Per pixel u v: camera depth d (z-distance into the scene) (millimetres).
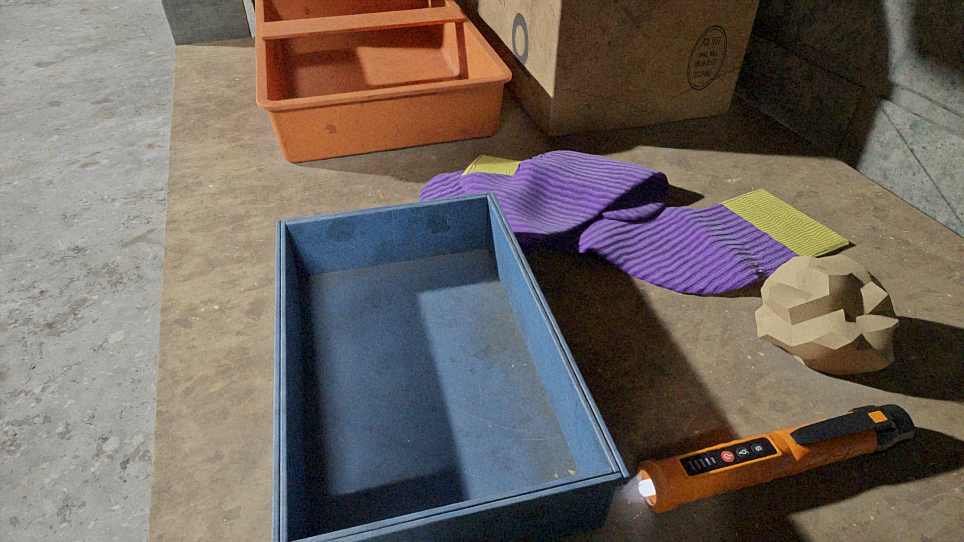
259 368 346
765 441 286
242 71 666
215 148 537
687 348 358
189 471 296
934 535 273
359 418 315
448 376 337
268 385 336
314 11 733
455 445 303
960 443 310
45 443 577
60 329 691
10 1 1593
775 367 348
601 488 243
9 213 864
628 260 414
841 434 286
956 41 434
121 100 1144
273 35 573
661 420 320
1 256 790
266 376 341
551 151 535
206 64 681
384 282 396
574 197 458
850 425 290
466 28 605
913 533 274
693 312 382
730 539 271
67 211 868
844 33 515
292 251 384
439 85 497
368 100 493
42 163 969
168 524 276
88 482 547
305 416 316
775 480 294
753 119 583
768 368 347
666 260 415
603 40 501
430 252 413
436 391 329
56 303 723
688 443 309
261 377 341
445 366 342
